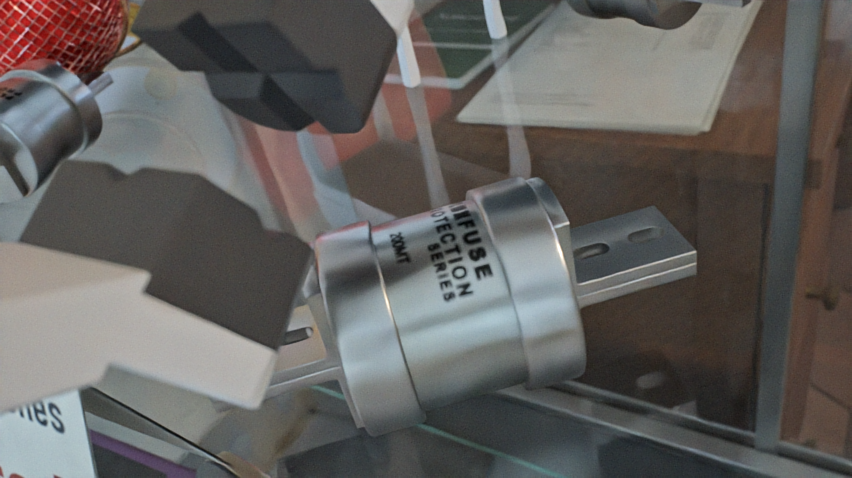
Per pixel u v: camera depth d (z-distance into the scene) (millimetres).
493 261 88
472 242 89
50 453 87
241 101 72
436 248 89
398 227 94
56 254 53
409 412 90
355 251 90
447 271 88
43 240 57
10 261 50
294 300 61
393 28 68
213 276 53
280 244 59
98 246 53
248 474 199
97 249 53
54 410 84
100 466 374
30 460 90
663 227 100
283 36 56
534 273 86
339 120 68
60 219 57
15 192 191
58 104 195
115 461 374
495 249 88
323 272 88
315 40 59
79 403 80
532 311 86
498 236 88
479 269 87
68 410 82
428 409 94
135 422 98
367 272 87
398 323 86
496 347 88
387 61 69
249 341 57
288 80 66
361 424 100
